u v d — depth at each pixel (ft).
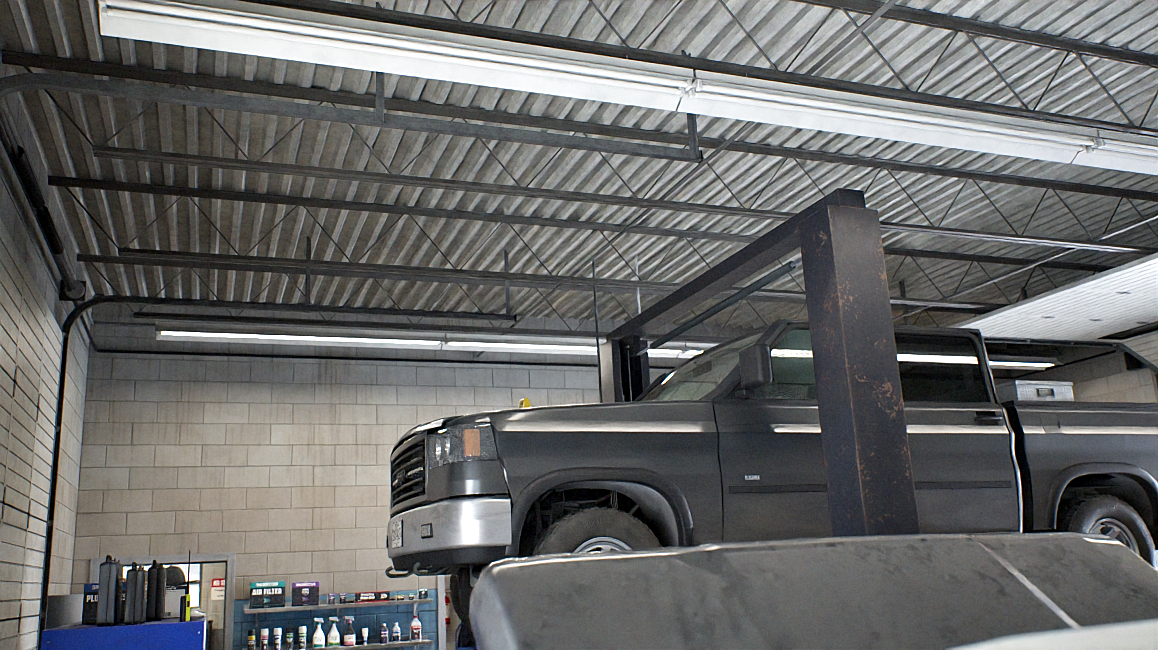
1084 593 8.237
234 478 30.027
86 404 29.081
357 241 26.539
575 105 19.445
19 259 17.531
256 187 22.525
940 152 22.305
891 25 16.909
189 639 14.707
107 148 16.557
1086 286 27.113
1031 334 32.801
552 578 7.142
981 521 20.258
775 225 26.663
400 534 18.782
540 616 6.757
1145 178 24.521
